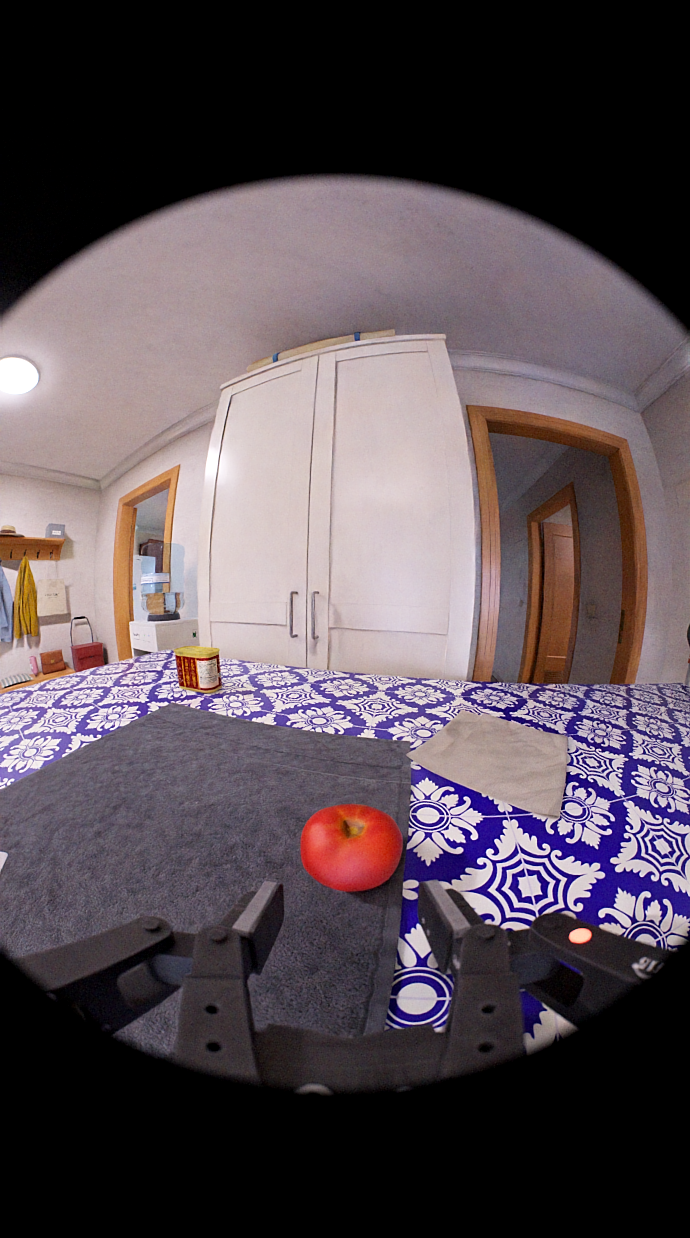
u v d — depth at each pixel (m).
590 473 0.980
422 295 0.406
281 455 0.687
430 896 0.055
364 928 0.084
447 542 0.592
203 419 1.275
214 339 0.632
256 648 0.809
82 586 1.879
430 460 0.565
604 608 1.067
